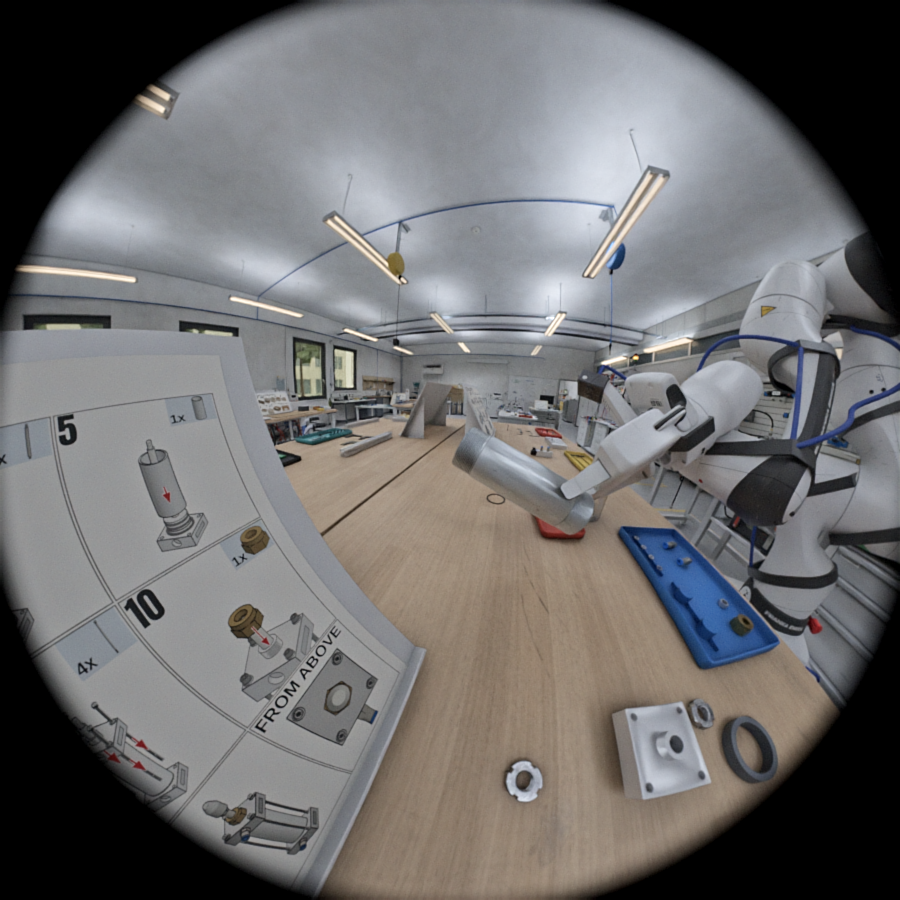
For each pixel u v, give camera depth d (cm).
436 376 917.4
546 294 336.1
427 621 16.9
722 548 65.8
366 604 11.9
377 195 122.5
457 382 897.1
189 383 5.9
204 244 95.0
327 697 5.9
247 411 9.2
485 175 101.5
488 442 21.6
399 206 142.5
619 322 371.7
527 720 7.5
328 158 67.2
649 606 14.8
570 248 186.7
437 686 10.6
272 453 10.3
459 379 890.5
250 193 69.2
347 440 87.8
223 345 8.0
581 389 25.0
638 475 18.4
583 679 9.7
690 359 228.6
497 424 153.4
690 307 197.8
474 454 21.4
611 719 5.8
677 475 252.3
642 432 11.5
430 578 22.8
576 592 19.5
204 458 6.3
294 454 60.0
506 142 64.8
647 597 16.0
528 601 19.2
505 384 837.5
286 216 117.1
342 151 64.3
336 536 28.3
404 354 930.9
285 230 137.5
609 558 24.1
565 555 26.2
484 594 20.6
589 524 33.3
